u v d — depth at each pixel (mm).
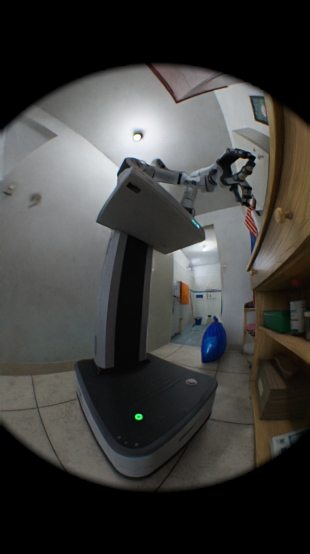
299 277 241
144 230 557
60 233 663
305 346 116
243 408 296
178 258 3320
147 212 435
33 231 489
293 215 113
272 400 158
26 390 213
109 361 417
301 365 240
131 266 585
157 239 633
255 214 352
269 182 133
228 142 669
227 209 1697
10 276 370
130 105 378
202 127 582
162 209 415
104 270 522
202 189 427
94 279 906
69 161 605
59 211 636
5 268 342
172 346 1540
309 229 82
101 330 440
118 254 540
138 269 614
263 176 346
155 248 748
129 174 270
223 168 269
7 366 227
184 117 505
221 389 514
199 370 824
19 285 418
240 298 1337
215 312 3779
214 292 3980
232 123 381
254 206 899
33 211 466
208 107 344
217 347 956
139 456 66
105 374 372
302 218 91
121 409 201
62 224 670
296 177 65
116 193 337
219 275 4016
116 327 476
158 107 416
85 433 163
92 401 203
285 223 147
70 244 735
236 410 299
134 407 217
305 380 121
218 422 256
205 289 4198
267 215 207
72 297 729
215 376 691
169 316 1785
